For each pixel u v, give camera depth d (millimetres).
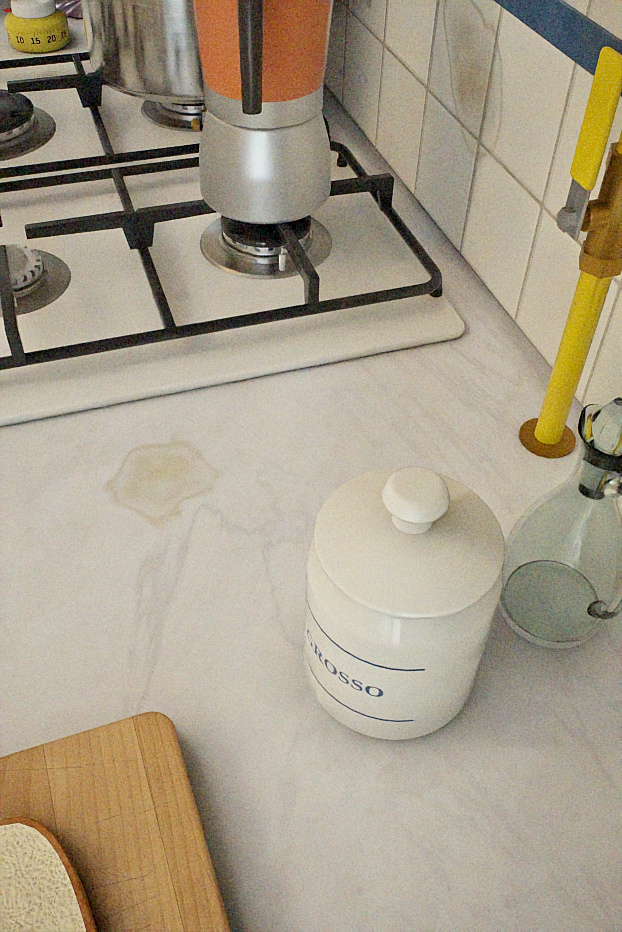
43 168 780
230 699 448
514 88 607
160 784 393
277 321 659
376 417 598
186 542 519
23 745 428
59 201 775
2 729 433
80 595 490
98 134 824
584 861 395
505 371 636
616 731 440
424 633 366
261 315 631
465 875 390
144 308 666
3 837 363
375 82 839
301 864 391
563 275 597
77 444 574
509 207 647
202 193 684
